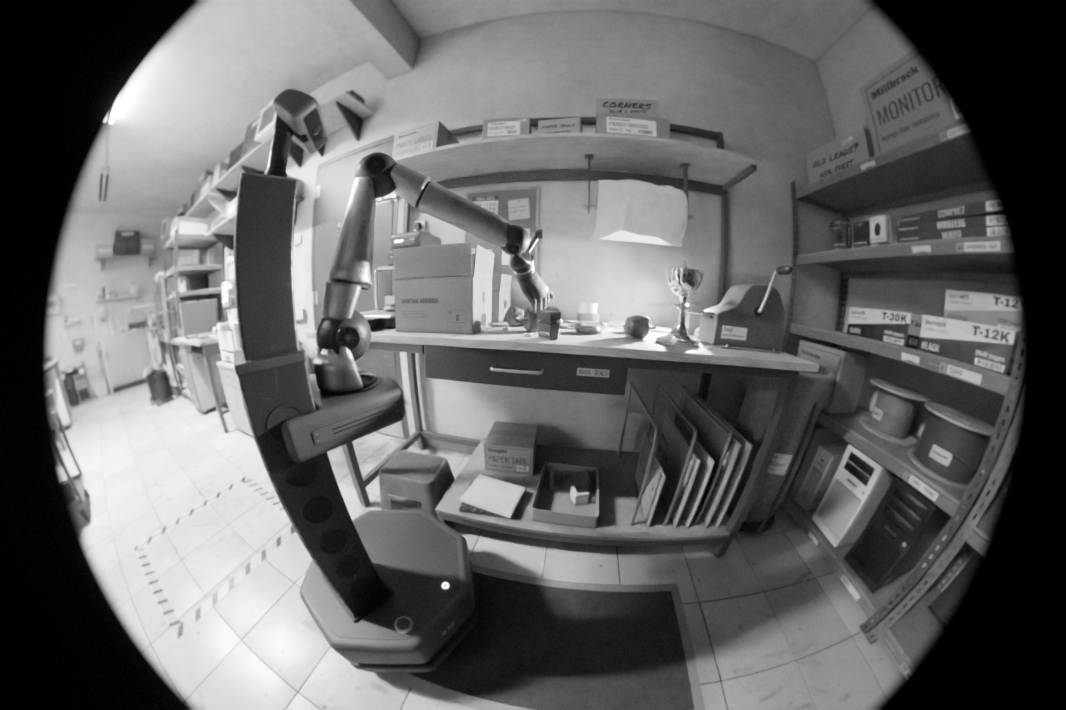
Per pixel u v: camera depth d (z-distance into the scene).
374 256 1.418
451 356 0.771
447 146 0.891
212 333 1.397
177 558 0.354
